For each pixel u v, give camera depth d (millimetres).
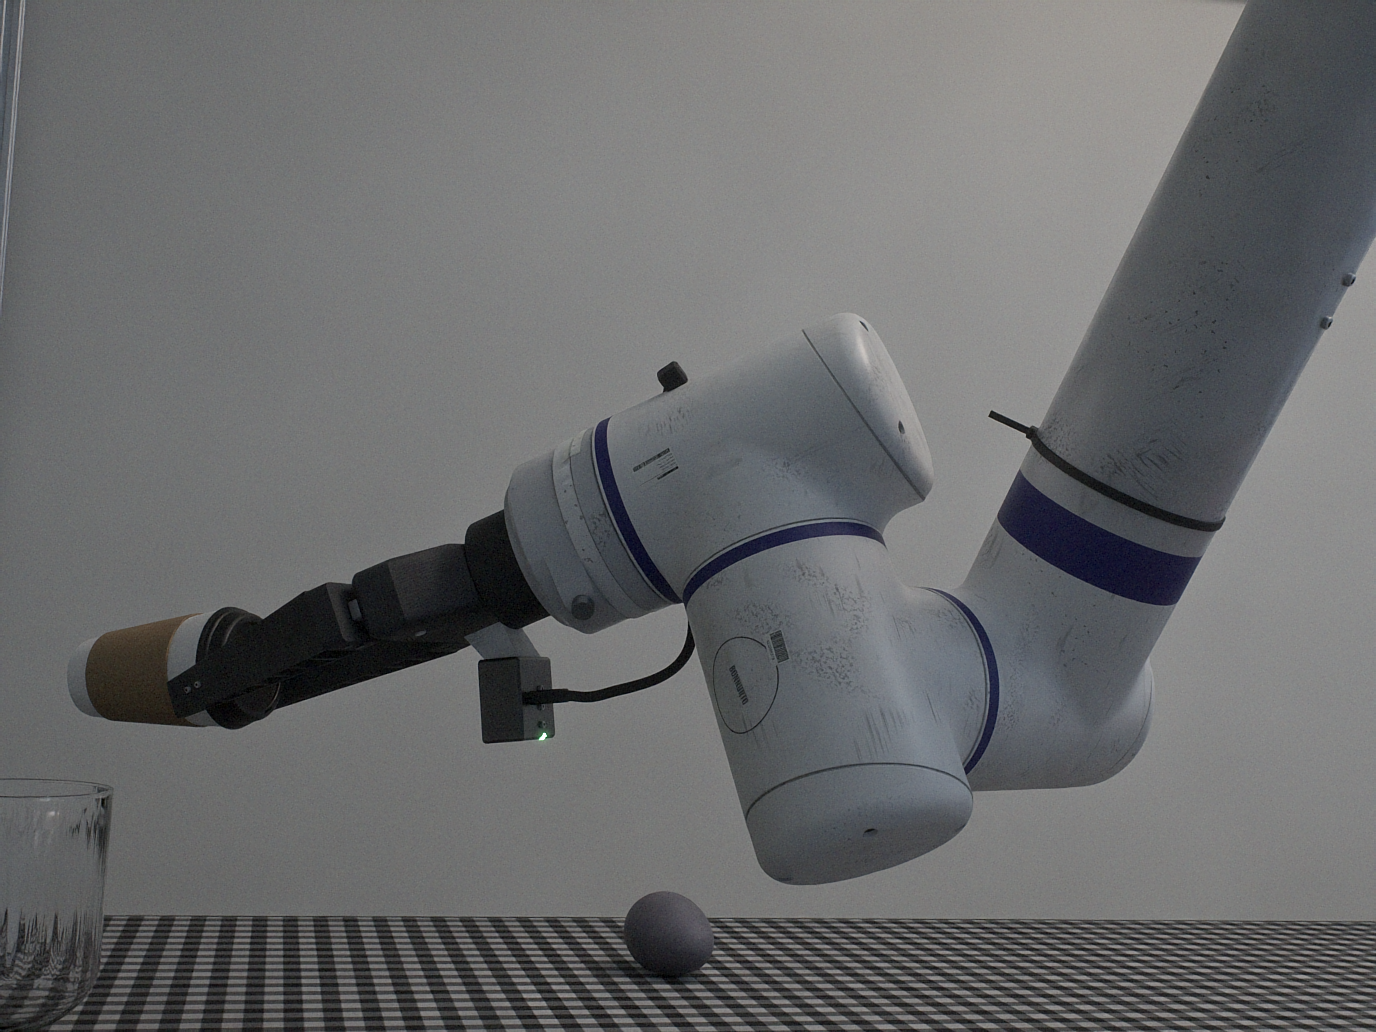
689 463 751
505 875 1397
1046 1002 1158
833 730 682
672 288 1466
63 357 1334
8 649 1310
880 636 707
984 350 1538
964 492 1524
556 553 773
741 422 745
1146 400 735
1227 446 739
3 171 1313
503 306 1427
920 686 707
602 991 1124
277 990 1081
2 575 1313
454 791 1391
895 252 1522
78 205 1345
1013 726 756
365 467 1389
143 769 1330
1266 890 1576
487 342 1422
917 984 1199
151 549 1342
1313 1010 1176
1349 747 1609
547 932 1335
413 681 1388
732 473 739
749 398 748
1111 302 756
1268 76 697
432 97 1423
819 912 1464
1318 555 1614
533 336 1432
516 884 1399
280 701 904
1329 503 1620
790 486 733
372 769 1375
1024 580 776
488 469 1415
